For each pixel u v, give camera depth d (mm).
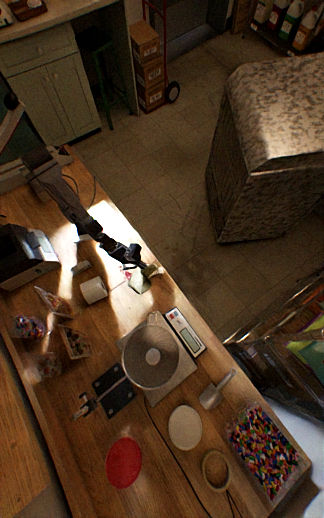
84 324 991
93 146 2546
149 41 2265
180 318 959
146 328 656
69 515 743
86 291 947
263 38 3188
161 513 785
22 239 971
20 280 1010
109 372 913
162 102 2757
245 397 895
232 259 2055
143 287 1049
